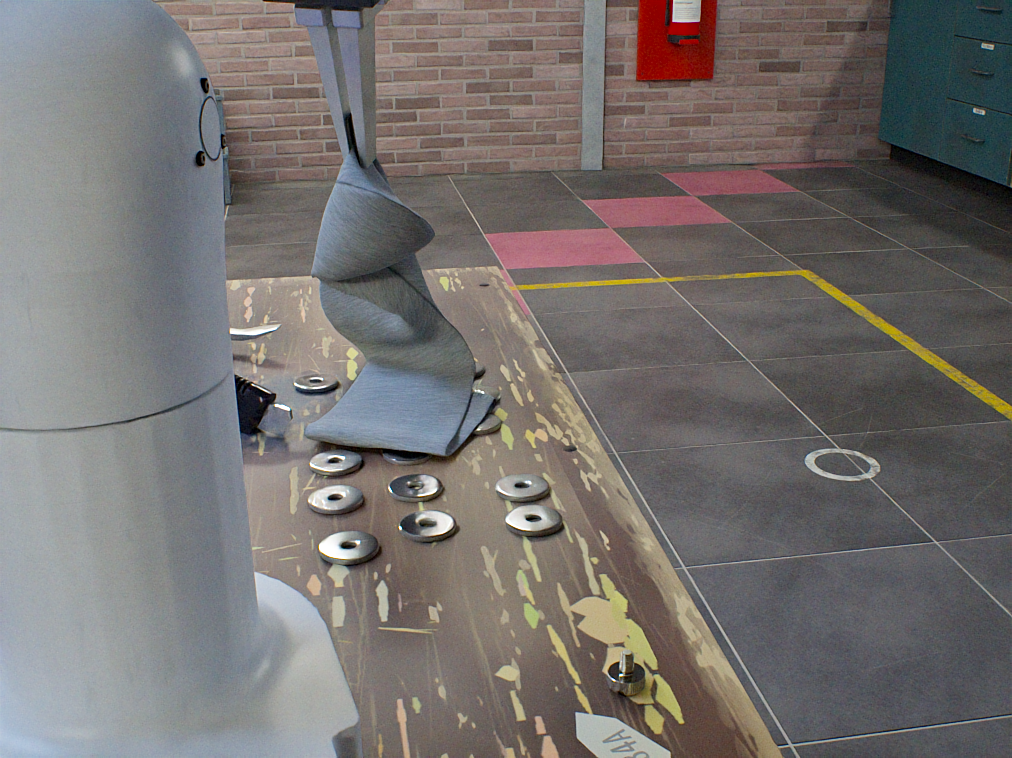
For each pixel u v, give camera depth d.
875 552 2.121
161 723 0.326
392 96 5.252
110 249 0.276
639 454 2.527
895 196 4.960
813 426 2.662
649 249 4.146
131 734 0.323
